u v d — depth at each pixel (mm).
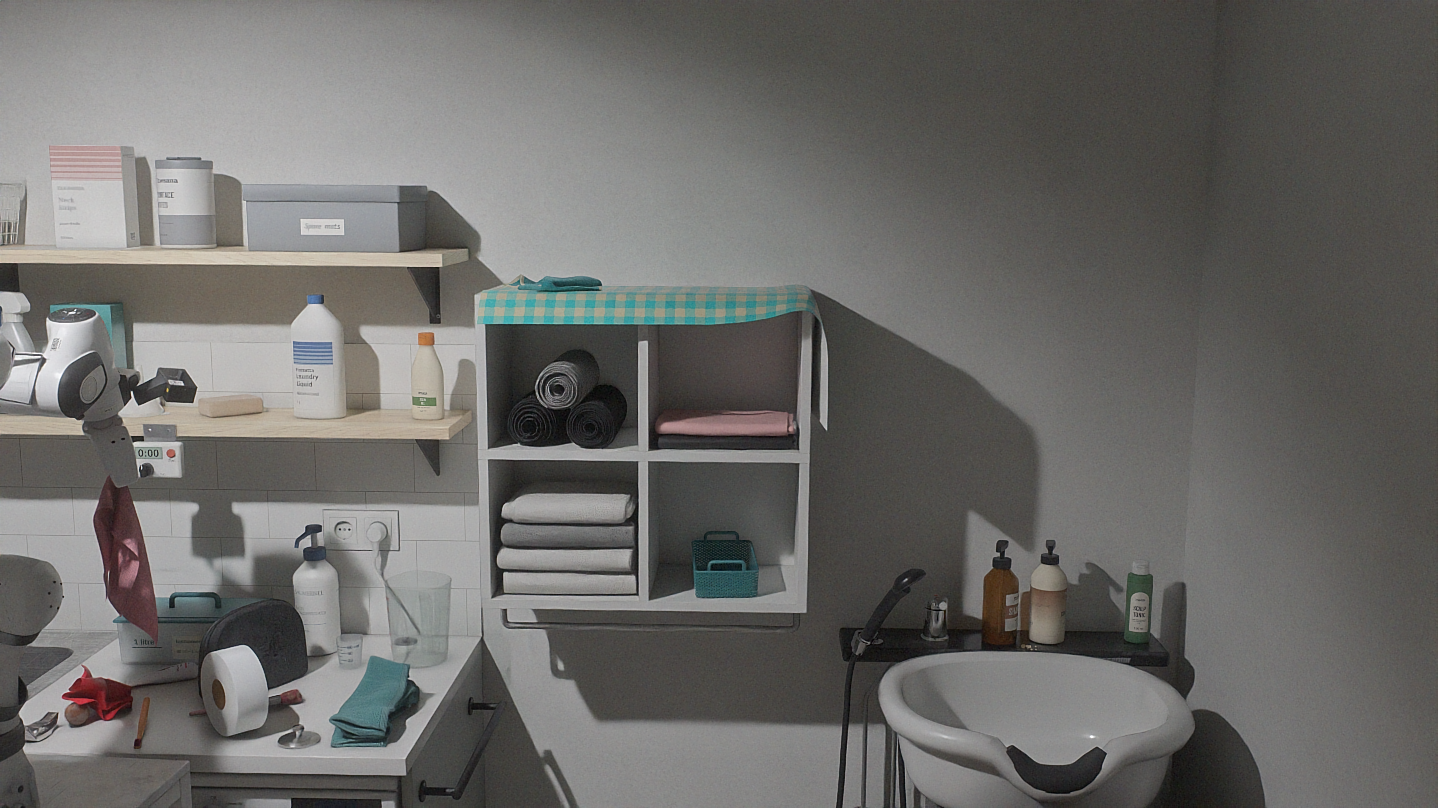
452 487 2786
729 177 2682
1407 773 1819
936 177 2672
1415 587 1803
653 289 2605
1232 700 2489
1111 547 2778
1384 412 1898
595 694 2855
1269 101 2342
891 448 2758
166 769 2137
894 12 2625
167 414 2671
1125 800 2264
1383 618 1894
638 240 2705
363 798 2270
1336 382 2057
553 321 2420
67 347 2091
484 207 2703
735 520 2781
